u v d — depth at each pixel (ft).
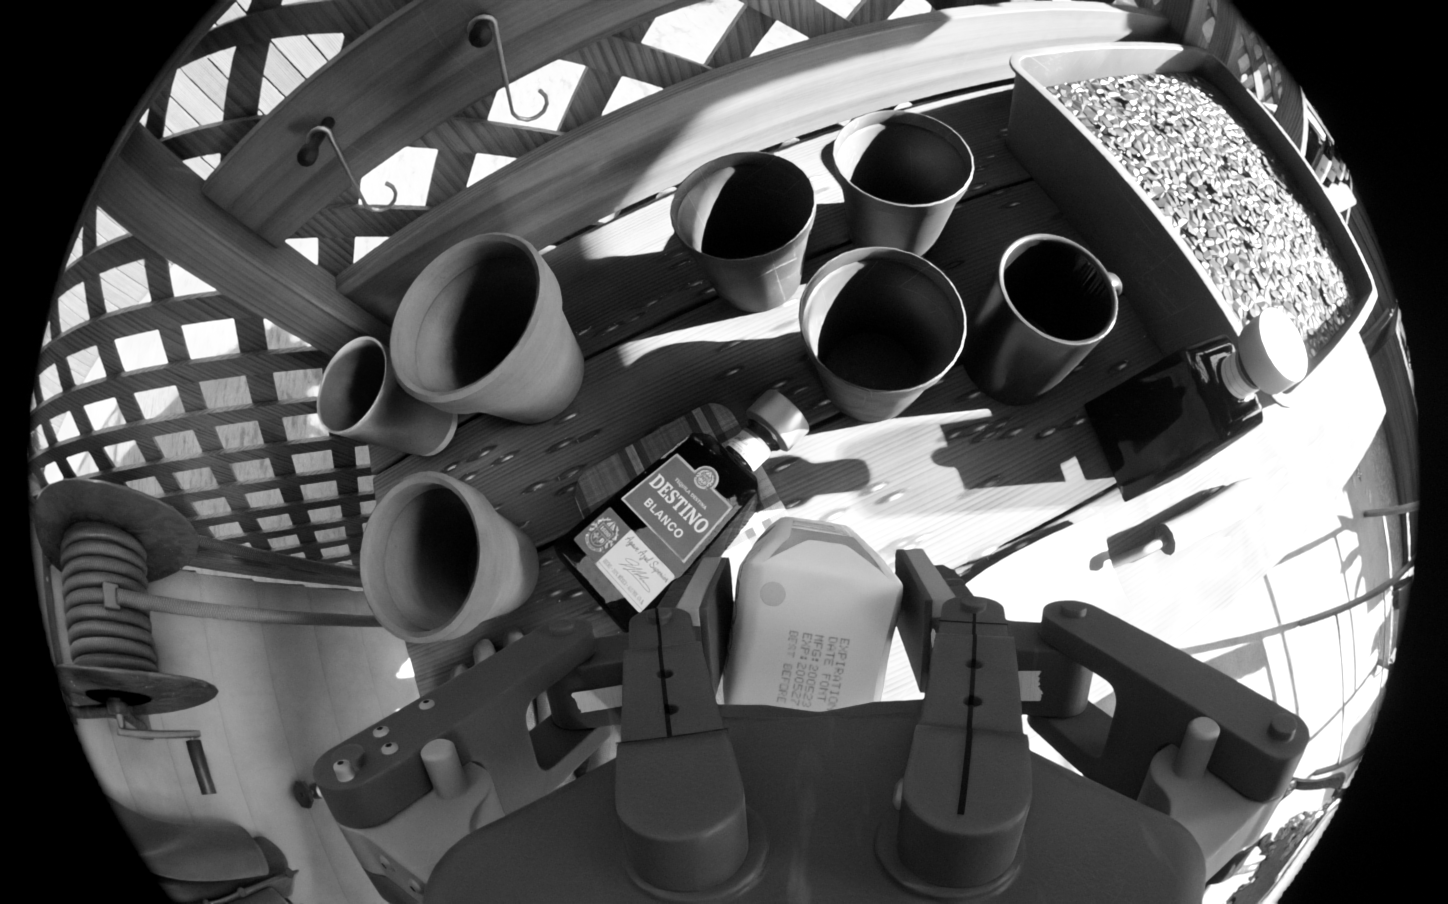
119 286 5.641
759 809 0.169
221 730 2.042
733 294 1.254
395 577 1.080
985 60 1.242
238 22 0.464
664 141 1.253
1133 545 1.051
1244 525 0.989
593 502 1.300
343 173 0.919
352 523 2.848
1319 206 0.861
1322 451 0.952
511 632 1.229
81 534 0.999
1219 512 0.938
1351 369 0.948
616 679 0.314
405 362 1.091
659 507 1.088
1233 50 0.974
